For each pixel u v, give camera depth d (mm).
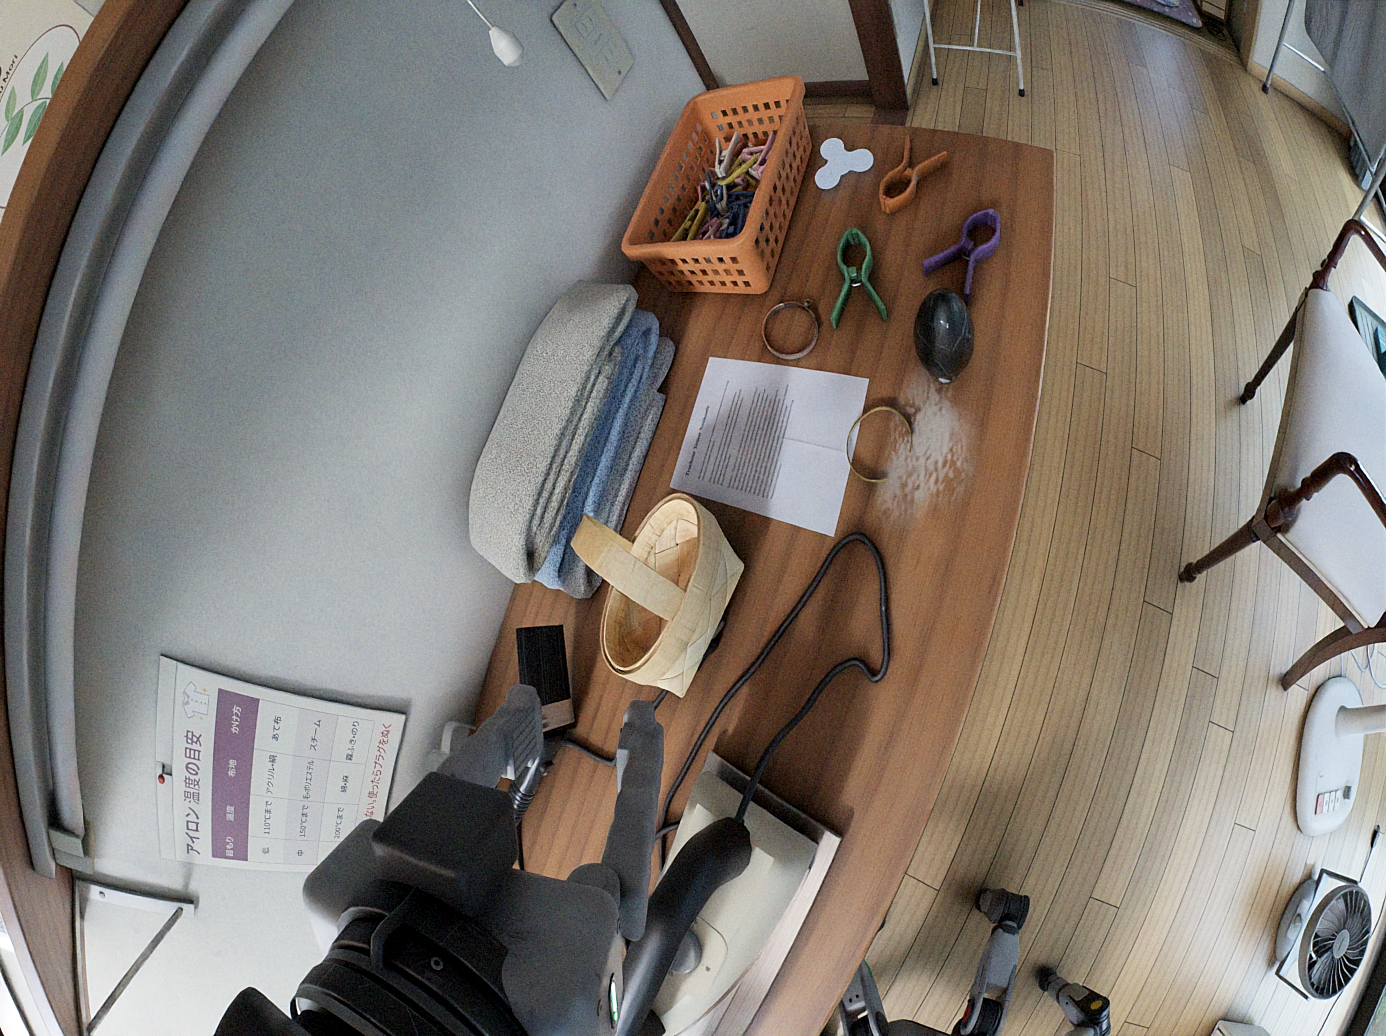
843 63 1403
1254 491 602
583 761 451
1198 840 518
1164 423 780
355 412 357
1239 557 608
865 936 291
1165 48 839
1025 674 855
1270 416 587
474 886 95
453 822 106
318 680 365
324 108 246
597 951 100
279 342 280
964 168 410
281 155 230
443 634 491
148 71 65
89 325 87
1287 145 493
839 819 329
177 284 185
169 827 205
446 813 108
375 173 307
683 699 418
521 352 497
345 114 263
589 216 518
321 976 59
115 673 167
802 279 473
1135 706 700
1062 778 752
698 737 398
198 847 233
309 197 265
